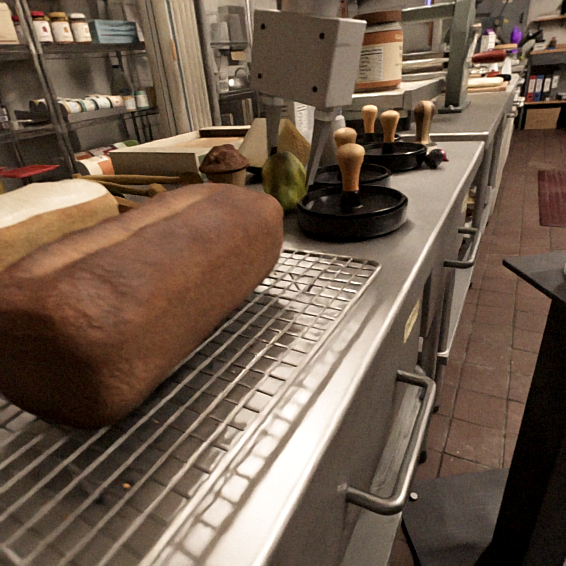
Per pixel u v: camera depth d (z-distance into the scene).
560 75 5.711
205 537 0.176
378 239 0.446
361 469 0.349
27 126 2.152
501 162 2.985
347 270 0.387
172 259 0.219
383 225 0.442
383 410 0.395
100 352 0.175
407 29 6.301
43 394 0.202
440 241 0.480
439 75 1.771
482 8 5.432
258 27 0.477
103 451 0.198
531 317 1.856
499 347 1.691
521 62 3.580
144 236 0.231
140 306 0.190
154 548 0.152
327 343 0.289
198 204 0.278
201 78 2.584
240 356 0.285
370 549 0.807
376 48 1.036
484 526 1.052
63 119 2.096
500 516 0.961
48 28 1.953
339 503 0.301
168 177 0.726
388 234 0.456
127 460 0.189
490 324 1.840
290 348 0.253
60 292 0.181
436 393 0.401
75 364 0.178
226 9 3.640
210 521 0.182
